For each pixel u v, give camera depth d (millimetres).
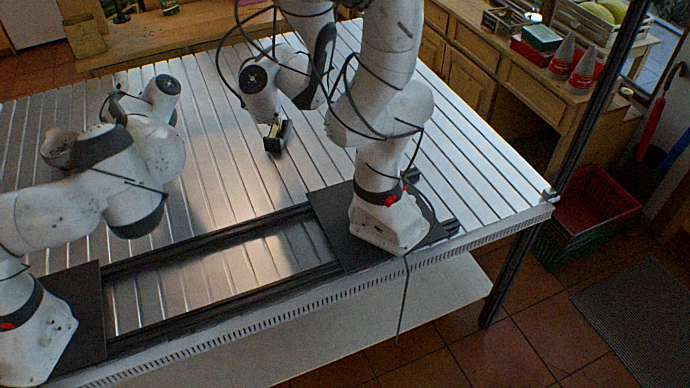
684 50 1804
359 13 3604
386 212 1097
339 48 1898
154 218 811
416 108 940
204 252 1180
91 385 959
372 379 1788
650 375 1745
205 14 2094
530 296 2028
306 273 1096
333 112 905
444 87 1687
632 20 891
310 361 1602
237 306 1042
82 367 929
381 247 1135
